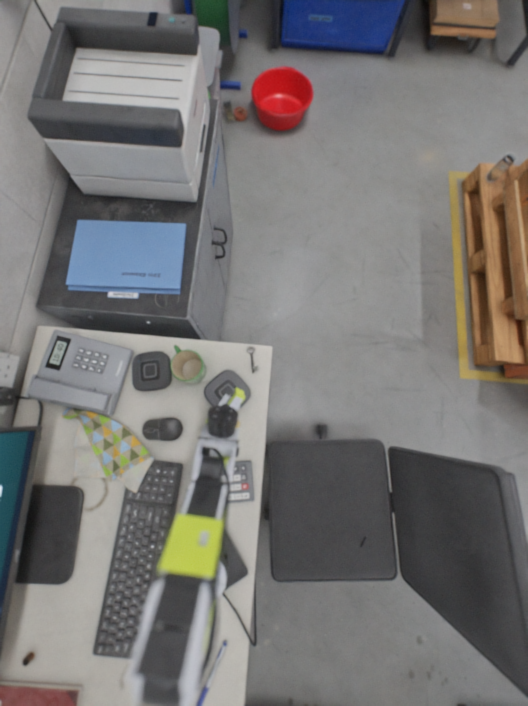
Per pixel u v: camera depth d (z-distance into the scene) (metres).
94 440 0.742
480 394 1.509
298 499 0.979
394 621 1.301
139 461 0.710
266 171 1.787
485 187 1.597
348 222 1.715
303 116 1.873
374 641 1.286
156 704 0.294
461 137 1.840
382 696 1.245
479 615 0.619
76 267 0.809
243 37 2.004
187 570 0.349
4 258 0.697
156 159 0.720
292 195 1.752
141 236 0.829
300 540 0.944
